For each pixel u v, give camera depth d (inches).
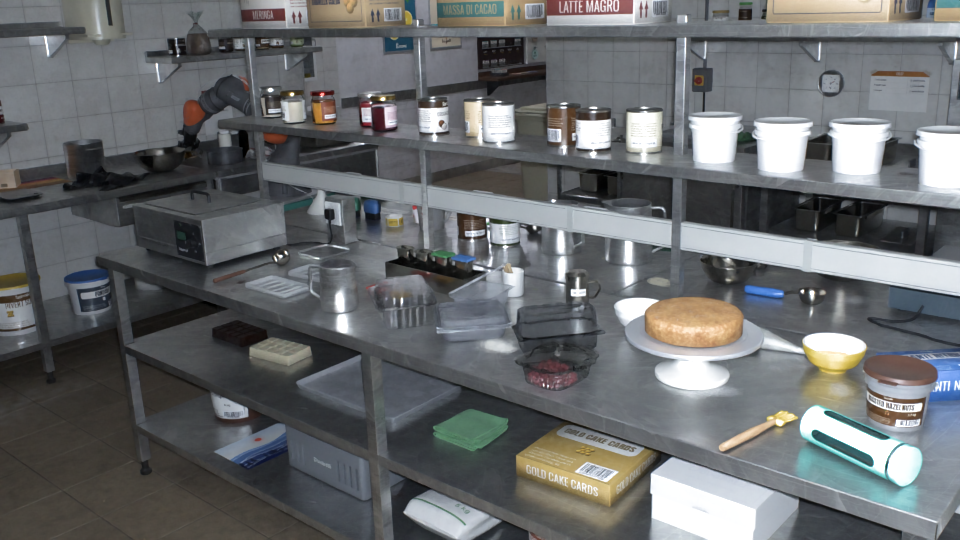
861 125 82.22
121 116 208.45
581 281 101.89
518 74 378.27
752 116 213.10
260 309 106.28
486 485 92.34
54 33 183.29
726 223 189.94
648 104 230.59
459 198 120.93
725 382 80.85
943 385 75.69
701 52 214.58
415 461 97.67
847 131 83.23
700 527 82.12
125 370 136.36
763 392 79.06
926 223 167.12
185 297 198.89
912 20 77.79
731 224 187.09
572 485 89.75
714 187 189.83
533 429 103.95
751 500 79.18
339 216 131.23
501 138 109.51
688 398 78.41
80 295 187.93
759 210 193.67
